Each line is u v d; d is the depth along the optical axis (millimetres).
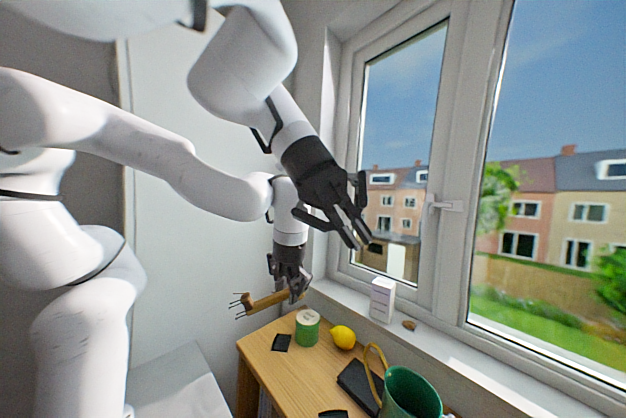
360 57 797
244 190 290
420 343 534
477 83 532
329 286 815
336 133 866
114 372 387
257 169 817
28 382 1104
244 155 771
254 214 304
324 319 764
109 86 1176
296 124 268
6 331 1040
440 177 600
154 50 569
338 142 859
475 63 536
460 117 555
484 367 481
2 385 1058
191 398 475
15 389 1083
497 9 512
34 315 1083
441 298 590
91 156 1147
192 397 477
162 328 639
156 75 574
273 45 207
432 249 617
